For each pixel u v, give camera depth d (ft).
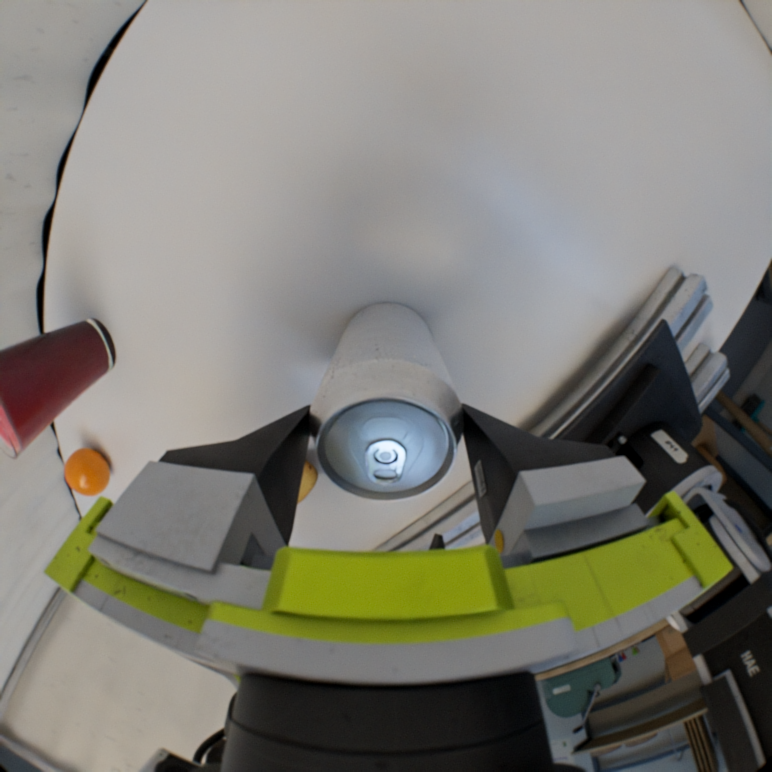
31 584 0.780
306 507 1.001
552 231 0.551
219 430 0.842
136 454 0.940
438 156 0.494
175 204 0.528
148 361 0.732
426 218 0.559
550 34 0.304
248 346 0.705
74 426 0.906
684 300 0.476
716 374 0.556
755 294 2.352
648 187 0.458
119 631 1.322
